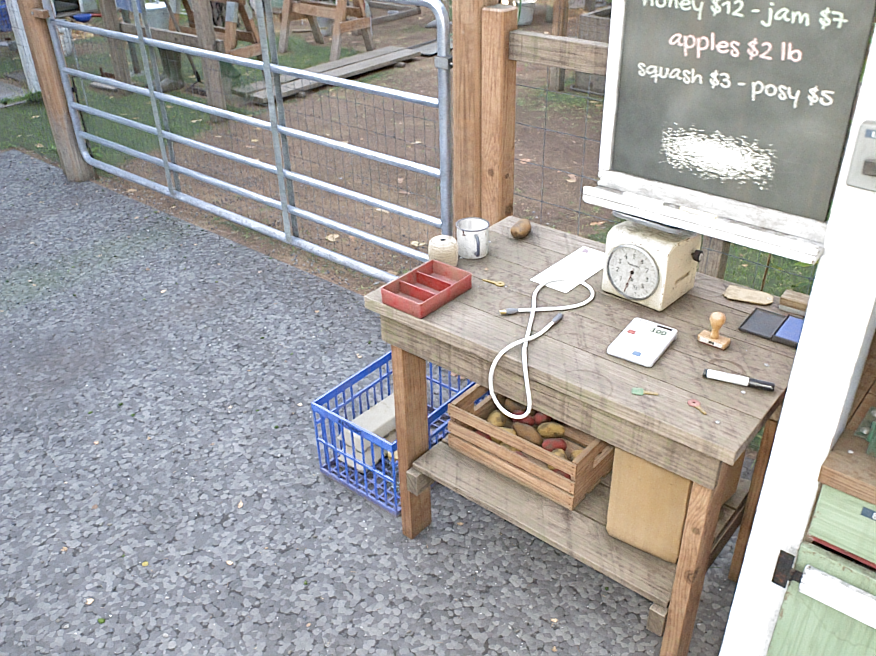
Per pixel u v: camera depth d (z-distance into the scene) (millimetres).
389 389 2741
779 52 1134
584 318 1827
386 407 2627
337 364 3124
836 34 1077
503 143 2683
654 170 1339
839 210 1156
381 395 2720
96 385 3038
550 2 8450
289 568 2258
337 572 2242
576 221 4207
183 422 2834
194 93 6506
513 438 2046
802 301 1801
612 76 1310
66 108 4651
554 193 4537
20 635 2079
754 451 2634
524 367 1670
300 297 3582
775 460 1402
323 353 3192
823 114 1130
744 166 1236
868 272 1166
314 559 2282
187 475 2597
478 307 1879
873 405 1432
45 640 2065
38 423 2846
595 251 2107
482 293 1935
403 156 5110
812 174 1175
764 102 1177
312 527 2391
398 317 1886
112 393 2992
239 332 3341
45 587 2214
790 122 1165
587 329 1786
